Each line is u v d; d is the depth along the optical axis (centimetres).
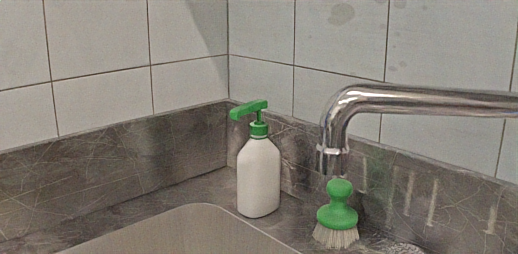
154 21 81.7
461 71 57.7
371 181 68.3
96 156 74.6
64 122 73.6
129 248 73.2
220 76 96.3
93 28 73.4
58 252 64.1
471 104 34.7
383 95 33.9
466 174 55.7
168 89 87.5
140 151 80.9
